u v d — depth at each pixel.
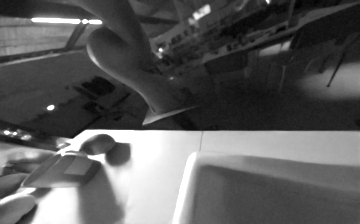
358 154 0.103
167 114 0.484
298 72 1.369
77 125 3.347
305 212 0.178
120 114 3.187
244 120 1.112
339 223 0.158
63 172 0.198
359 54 1.186
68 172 0.203
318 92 1.016
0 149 0.397
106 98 4.257
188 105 0.470
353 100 0.832
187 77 3.411
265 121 1.002
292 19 0.951
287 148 0.130
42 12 2.297
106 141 0.278
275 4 1.781
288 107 1.020
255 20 2.007
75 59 3.581
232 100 1.470
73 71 3.482
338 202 0.168
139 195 0.160
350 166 0.099
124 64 0.336
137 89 0.431
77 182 0.216
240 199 0.223
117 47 0.302
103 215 0.158
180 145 0.207
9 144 0.415
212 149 0.171
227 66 0.983
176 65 2.992
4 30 3.576
